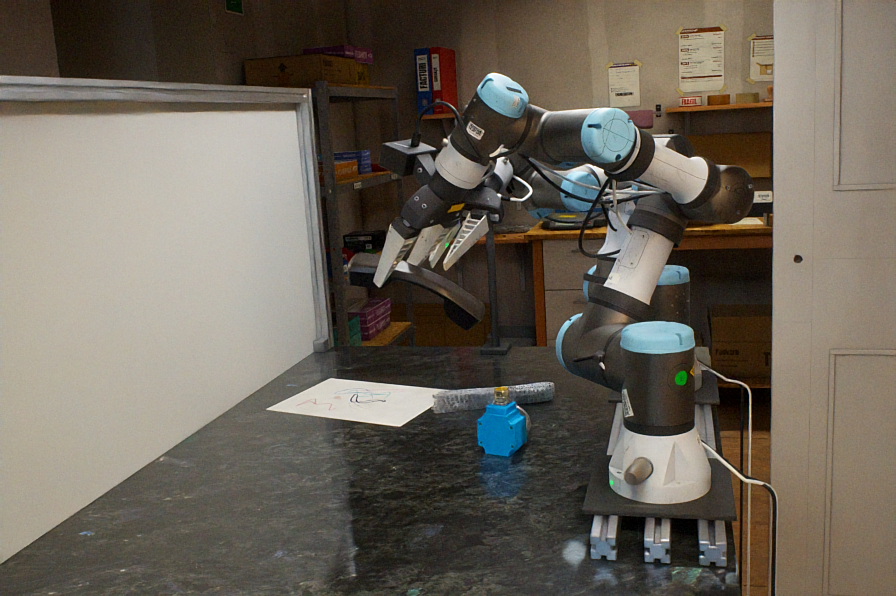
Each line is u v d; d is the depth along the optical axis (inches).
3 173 43.80
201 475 53.22
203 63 129.95
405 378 70.96
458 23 175.90
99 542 45.02
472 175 43.90
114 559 43.07
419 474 51.33
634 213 47.74
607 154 39.35
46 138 46.87
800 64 78.14
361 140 185.91
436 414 61.72
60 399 47.73
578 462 51.59
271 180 73.17
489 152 43.15
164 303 57.65
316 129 165.68
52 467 47.02
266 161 72.31
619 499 42.99
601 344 45.04
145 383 55.47
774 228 81.63
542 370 70.74
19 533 44.54
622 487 43.26
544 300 158.63
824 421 83.92
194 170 61.44
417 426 59.52
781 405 84.76
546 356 74.78
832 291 81.32
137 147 54.91
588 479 49.09
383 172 154.37
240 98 65.61
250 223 69.48
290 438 58.73
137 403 54.61
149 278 56.04
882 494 83.77
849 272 80.56
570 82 172.87
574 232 154.37
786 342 83.42
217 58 130.06
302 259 79.06
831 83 77.75
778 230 81.57
